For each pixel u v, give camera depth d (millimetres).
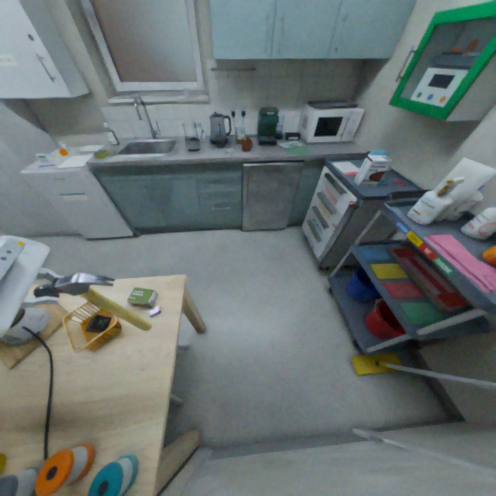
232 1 1021
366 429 945
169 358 613
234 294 1565
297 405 1068
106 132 1538
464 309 902
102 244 1984
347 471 550
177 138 1748
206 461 772
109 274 1712
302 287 1611
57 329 675
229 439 974
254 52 1180
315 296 1551
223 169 1538
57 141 1750
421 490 420
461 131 912
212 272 1725
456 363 993
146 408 526
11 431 495
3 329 267
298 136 1671
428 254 722
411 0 1071
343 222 1220
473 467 478
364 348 1125
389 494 418
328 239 1435
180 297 767
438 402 1076
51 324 678
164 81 1604
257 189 1672
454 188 781
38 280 1668
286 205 1845
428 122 1057
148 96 1643
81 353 624
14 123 1418
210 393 1107
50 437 487
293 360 1226
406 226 806
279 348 1276
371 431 898
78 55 1340
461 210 817
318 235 1584
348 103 1602
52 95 1310
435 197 770
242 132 1817
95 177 1504
